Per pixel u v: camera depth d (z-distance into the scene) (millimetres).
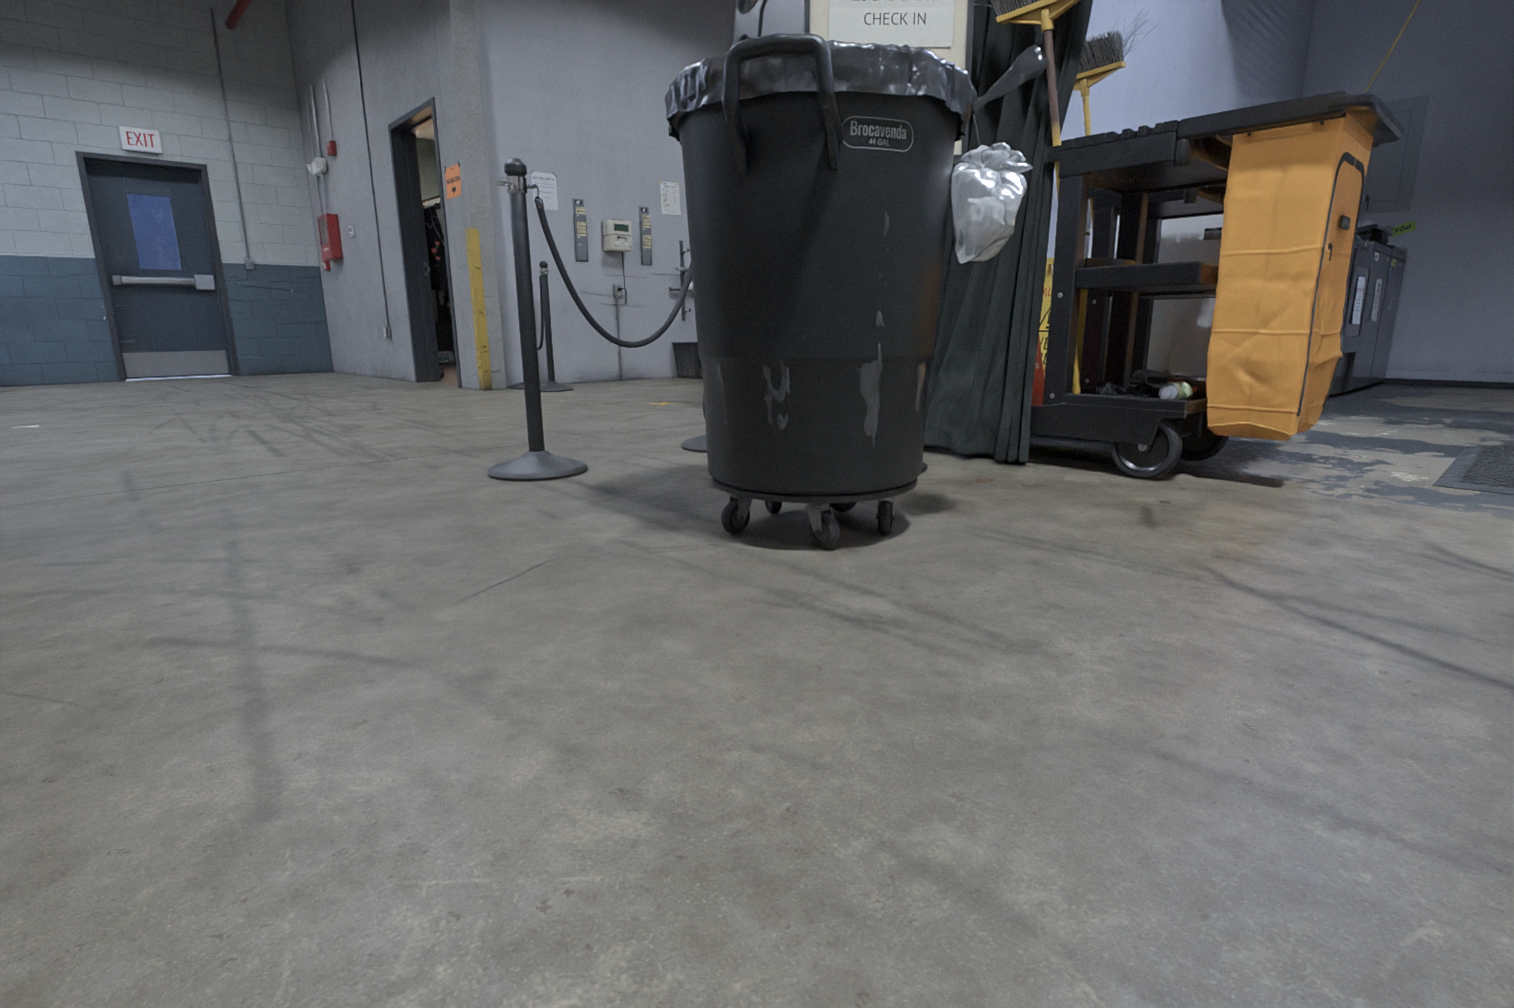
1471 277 5412
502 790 758
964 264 2701
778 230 1372
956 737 850
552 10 5854
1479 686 953
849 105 1301
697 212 1489
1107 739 842
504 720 895
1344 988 519
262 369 8378
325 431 3526
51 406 4950
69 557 1560
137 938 571
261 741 851
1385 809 713
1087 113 2893
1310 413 2187
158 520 1867
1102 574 1403
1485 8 5121
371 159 6815
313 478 2390
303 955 556
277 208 8218
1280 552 1528
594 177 6336
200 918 591
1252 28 4986
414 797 747
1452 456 2626
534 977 537
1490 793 734
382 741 850
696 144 1441
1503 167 5194
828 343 1417
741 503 1679
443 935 575
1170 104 4295
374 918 592
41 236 6982
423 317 6780
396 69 6070
